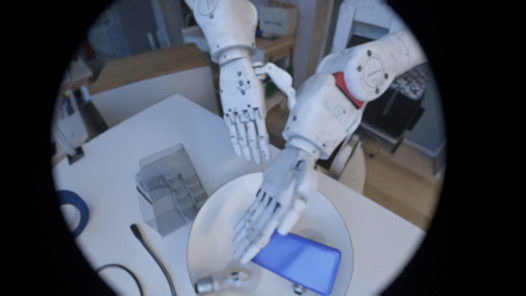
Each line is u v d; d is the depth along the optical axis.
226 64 0.283
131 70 1.081
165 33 2.859
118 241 0.326
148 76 0.996
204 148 0.511
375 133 1.370
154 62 1.154
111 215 0.367
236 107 0.292
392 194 1.219
